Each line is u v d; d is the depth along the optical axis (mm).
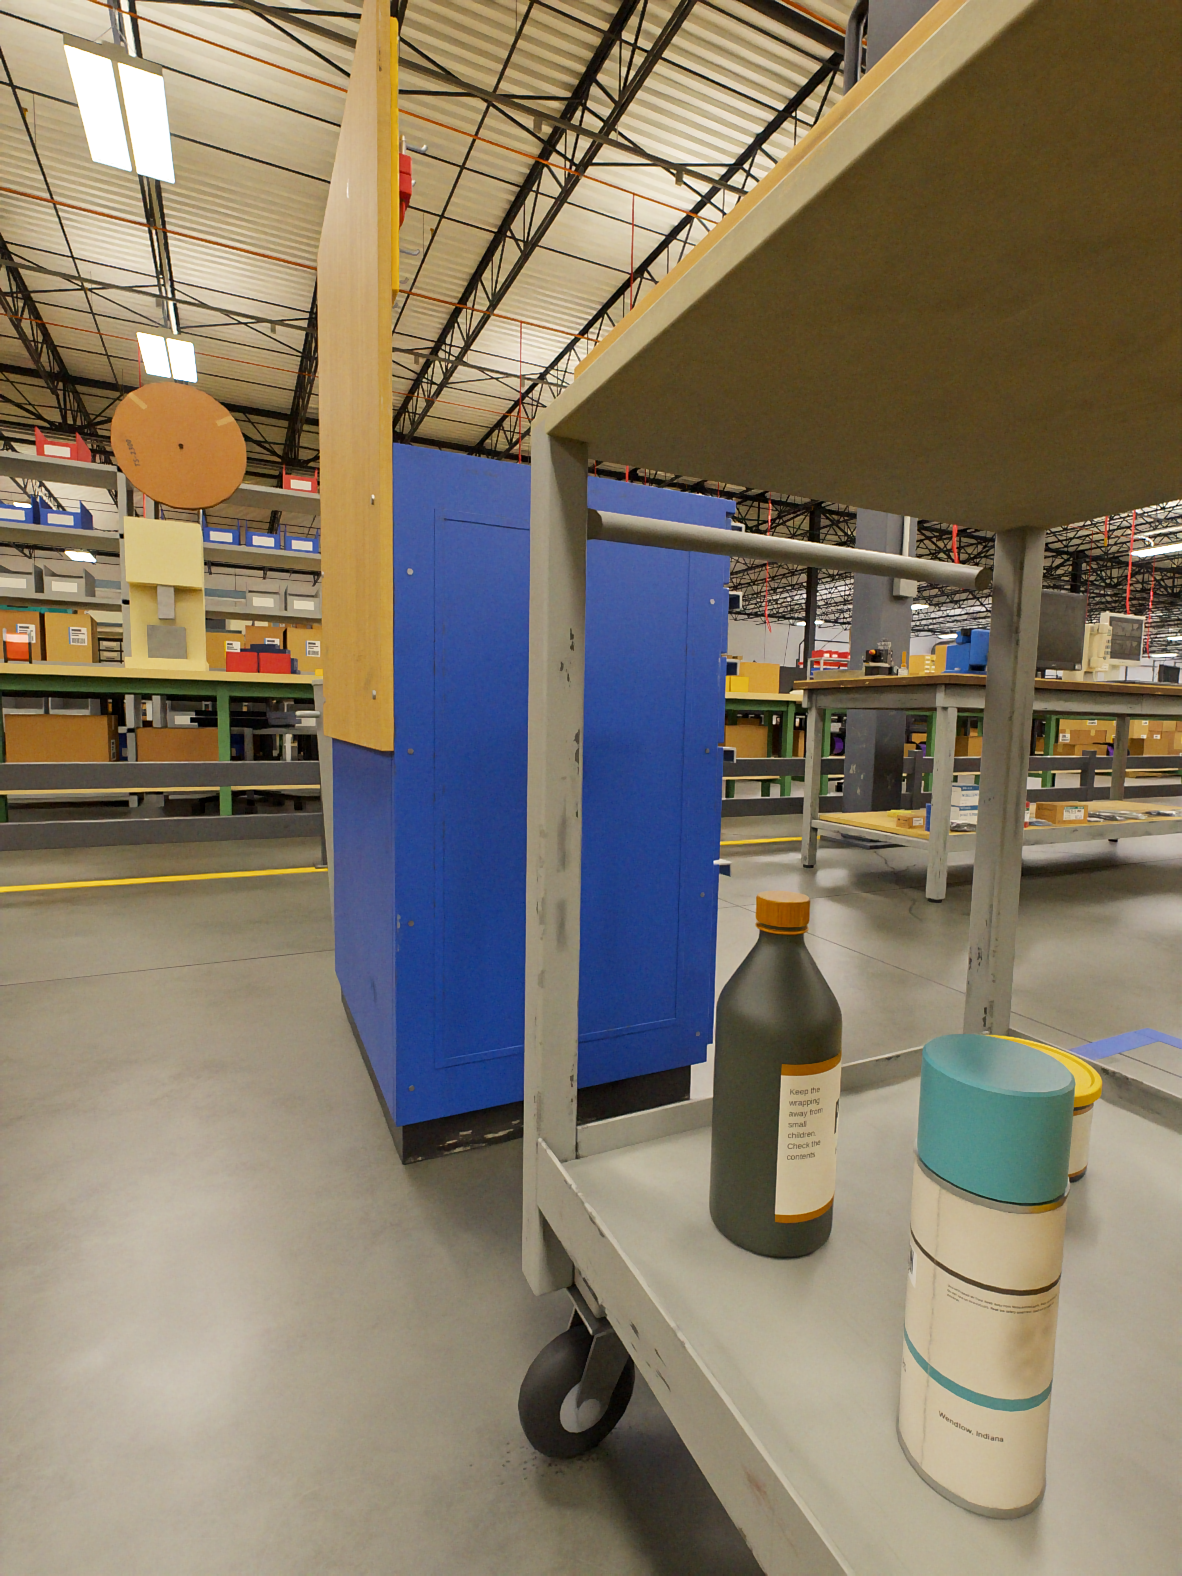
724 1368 419
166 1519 561
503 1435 632
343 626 1221
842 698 2915
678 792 1125
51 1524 556
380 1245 854
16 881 2595
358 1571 529
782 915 507
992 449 562
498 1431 635
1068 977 1815
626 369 445
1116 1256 514
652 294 458
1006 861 810
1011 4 221
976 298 364
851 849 3588
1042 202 296
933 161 276
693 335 404
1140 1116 700
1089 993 1709
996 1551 329
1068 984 1766
